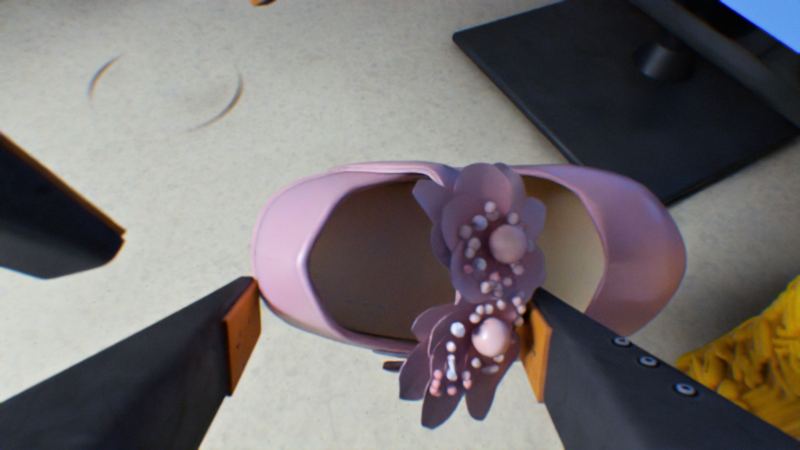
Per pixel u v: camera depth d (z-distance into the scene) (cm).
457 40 40.5
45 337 25.6
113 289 27.3
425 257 14.3
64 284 27.3
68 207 5.5
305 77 38.0
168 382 8.1
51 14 40.1
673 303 29.3
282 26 41.3
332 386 25.2
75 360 25.1
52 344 25.4
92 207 5.8
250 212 30.8
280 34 40.7
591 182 14.5
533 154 35.2
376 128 35.5
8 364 24.7
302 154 33.7
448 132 35.8
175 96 35.9
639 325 15.2
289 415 24.3
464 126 36.3
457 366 11.0
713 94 38.5
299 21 41.9
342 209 13.3
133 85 36.3
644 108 37.0
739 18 25.7
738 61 26.0
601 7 44.2
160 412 7.7
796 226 33.2
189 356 8.9
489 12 44.5
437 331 10.3
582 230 16.2
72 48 38.0
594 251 16.3
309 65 38.8
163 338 9.3
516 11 44.9
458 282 10.2
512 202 11.6
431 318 10.4
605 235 14.0
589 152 34.1
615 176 15.2
